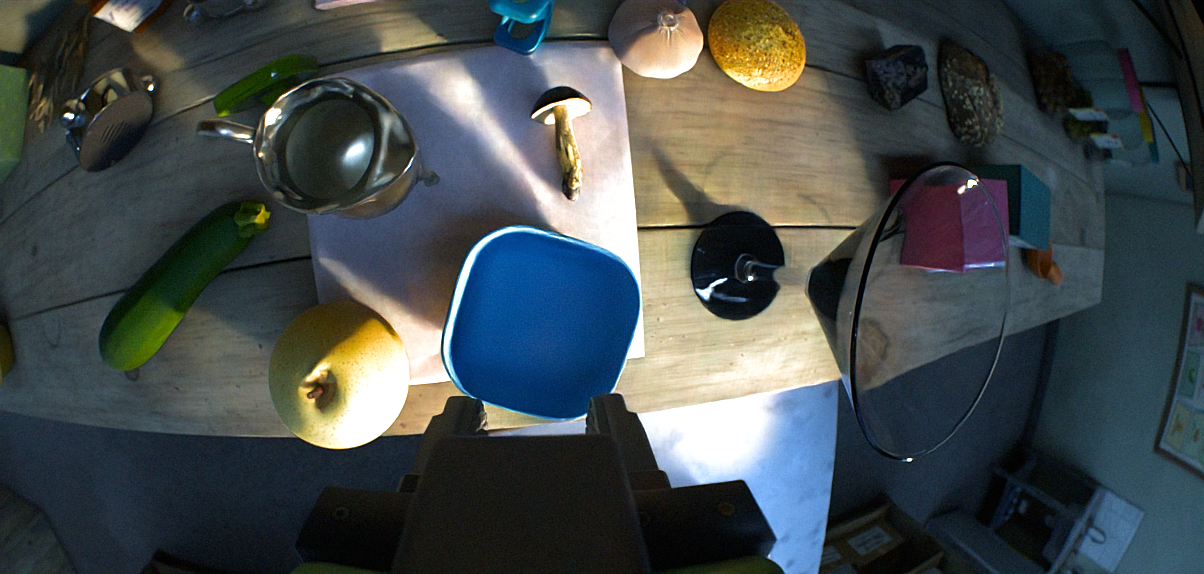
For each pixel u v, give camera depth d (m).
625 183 0.259
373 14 0.211
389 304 0.252
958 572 1.016
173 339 0.229
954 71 0.258
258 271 0.234
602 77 0.243
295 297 0.242
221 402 0.245
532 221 0.256
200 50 0.187
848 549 1.388
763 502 0.503
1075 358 1.456
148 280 0.182
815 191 0.280
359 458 1.191
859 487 1.555
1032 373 1.761
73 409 0.212
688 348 0.288
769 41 0.217
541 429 0.432
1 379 0.140
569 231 0.260
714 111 0.258
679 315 0.282
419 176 0.218
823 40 0.256
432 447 0.065
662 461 0.462
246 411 0.250
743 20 0.215
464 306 0.243
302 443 1.153
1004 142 0.307
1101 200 0.398
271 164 0.146
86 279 0.198
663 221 0.268
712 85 0.254
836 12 0.252
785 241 0.284
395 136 0.145
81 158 0.131
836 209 0.285
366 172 0.154
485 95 0.235
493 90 0.235
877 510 1.490
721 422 0.463
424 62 0.224
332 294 0.245
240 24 0.191
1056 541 1.134
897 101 0.245
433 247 0.250
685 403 0.297
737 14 0.216
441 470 0.059
